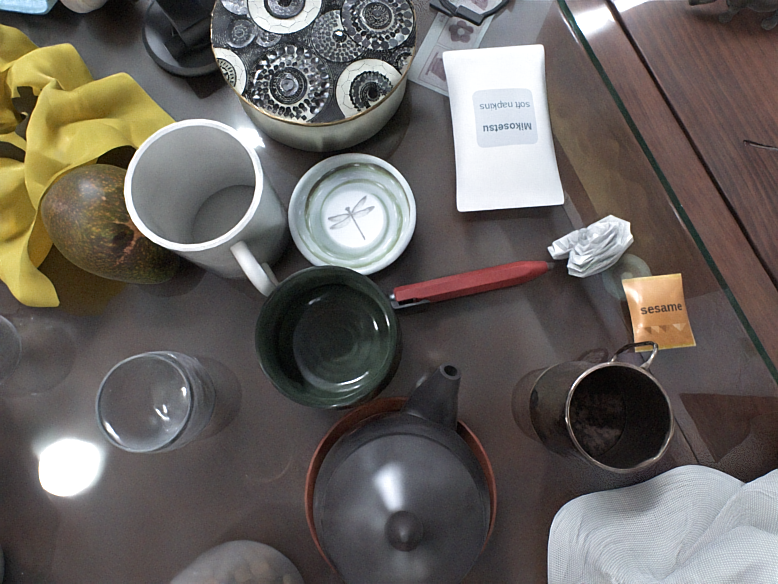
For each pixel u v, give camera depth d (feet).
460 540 0.952
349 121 1.264
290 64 1.220
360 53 1.235
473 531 0.969
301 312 1.289
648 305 1.276
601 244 1.249
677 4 2.089
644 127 2.000
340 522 0.965
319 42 1.229
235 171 1.282
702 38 2.061
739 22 2.070
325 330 1.296
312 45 1.226
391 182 1.329
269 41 1.230
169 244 1.015
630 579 1.115
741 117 2.001
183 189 1.248
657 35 2.067
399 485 0.952
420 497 0.944
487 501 1.052
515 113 1.306
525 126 1.303
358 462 0.995
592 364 1.121
